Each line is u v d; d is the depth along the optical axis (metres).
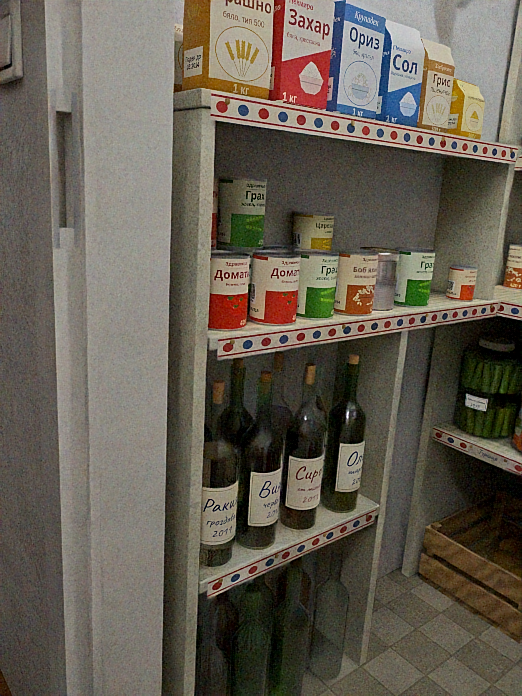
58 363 0.657
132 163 0.655
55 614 0.771
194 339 0.802
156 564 0.816
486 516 1.811
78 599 0.749
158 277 0.710
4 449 0.930
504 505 1.765
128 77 0.629
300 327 0.918
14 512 0.926
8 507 0.953
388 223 1.264
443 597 1.527
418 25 1.177
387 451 1.155
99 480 0.713
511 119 1.384
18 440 0.859
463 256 1.292
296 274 0.901
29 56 0.610
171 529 0.921
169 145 0.677
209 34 0.717
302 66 0.814
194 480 0.861
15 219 0.749
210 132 0.740
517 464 1.314
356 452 1.107
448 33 1.239
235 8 0.726
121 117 0.635
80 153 0.614
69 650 0.759
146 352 0.724
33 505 0.836
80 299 0.655
